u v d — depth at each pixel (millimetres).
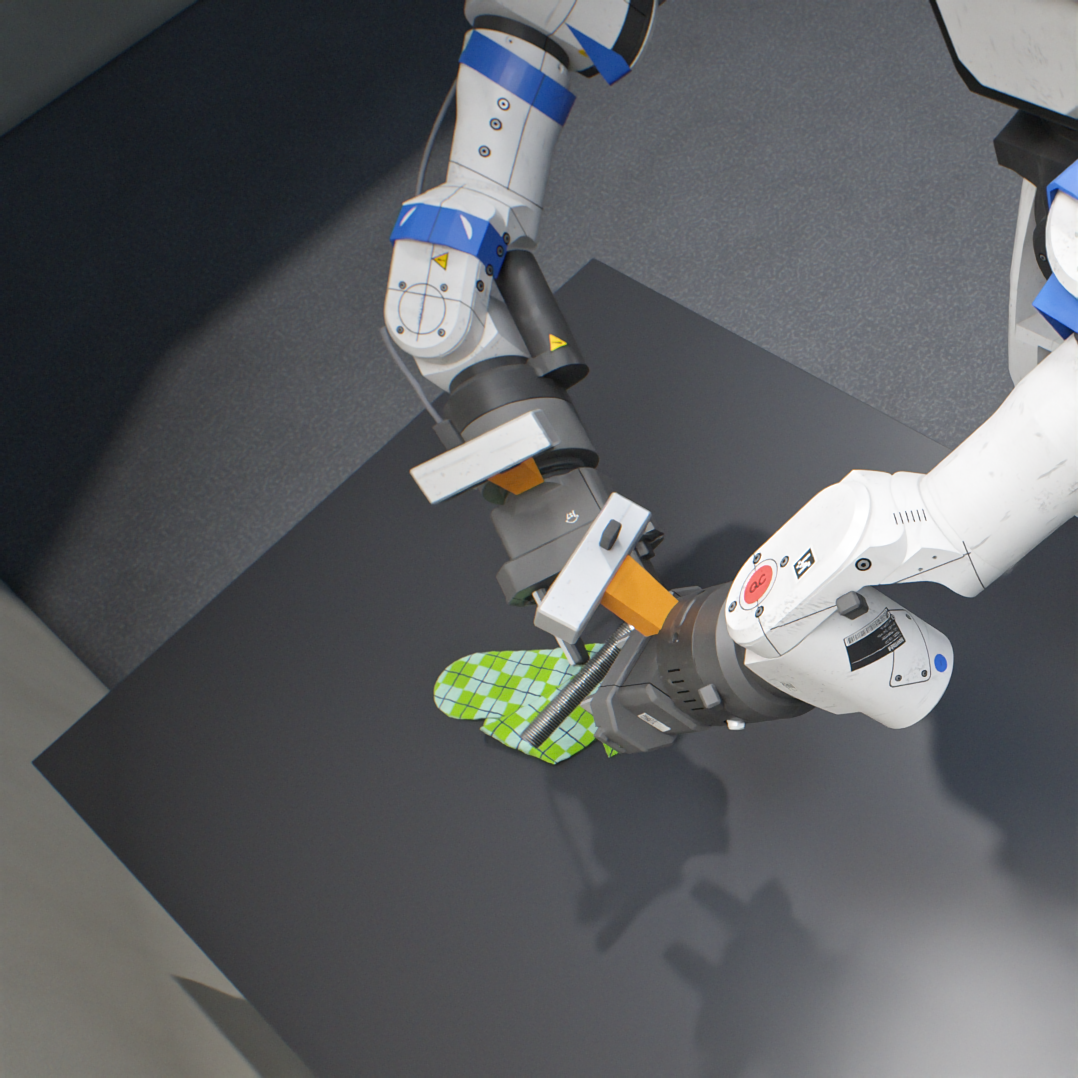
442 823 958
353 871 948
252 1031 1215
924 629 612
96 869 1301
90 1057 946
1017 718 932
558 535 778
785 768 939
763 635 546
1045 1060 805
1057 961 836
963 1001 832
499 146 765
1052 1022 817
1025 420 509
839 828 908
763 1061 831
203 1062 1077
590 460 815
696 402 1141
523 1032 865
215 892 956
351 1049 877
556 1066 850
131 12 3037
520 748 973
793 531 560
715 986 862
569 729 979
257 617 1088
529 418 696
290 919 935
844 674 578
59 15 2924
